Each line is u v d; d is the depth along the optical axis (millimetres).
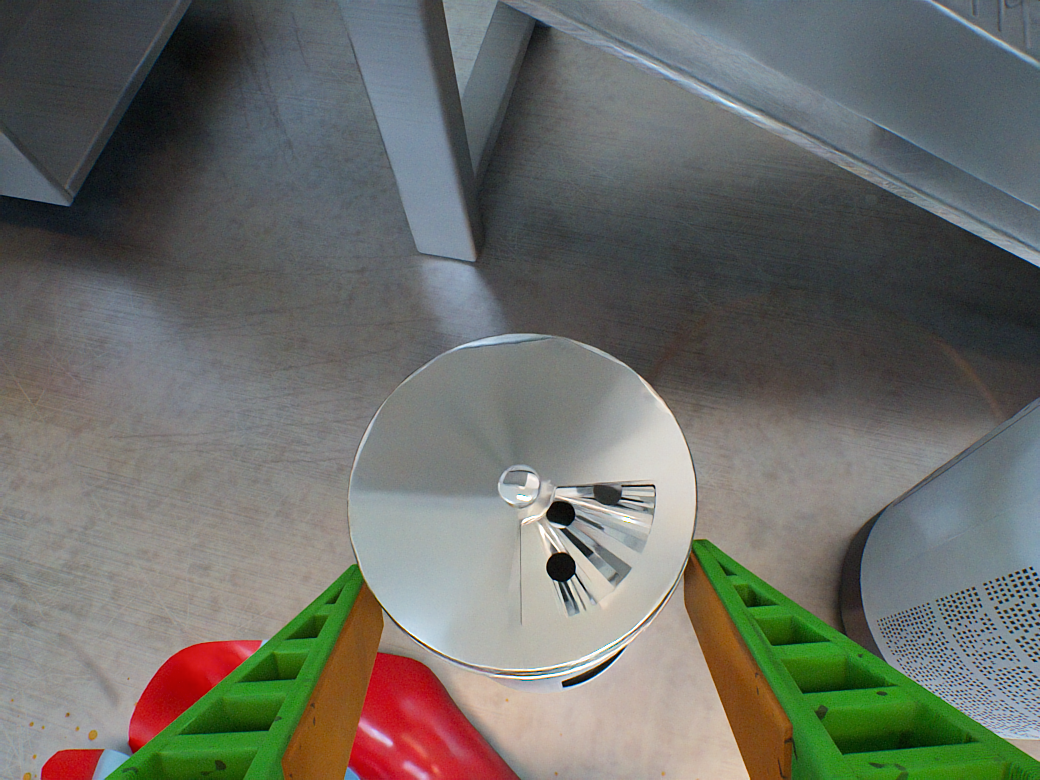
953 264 269
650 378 259
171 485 254
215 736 96
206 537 245
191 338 278
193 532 246
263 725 107
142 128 323
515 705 219
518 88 317
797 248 276
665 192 290
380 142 310
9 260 299
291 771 93
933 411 247
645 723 214
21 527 251
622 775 209
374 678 192
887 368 254
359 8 185
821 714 93
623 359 262
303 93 325
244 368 271
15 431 266
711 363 260
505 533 131
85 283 291
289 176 306
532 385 142
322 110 320
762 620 117
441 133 220
